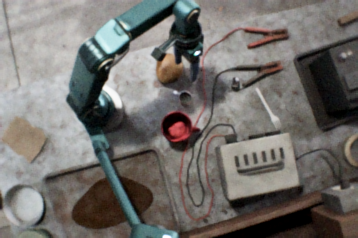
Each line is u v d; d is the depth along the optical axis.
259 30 1.095
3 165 1.085
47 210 1.072
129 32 0.673
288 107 1.098
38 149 1.080
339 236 0.795
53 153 1.088
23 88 1.106
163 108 1.099
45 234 1.031
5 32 2.050
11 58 2.036
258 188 0.943
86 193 1.072
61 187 1.075
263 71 1.084
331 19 1.123
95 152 0.922
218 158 1.022
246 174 0.947
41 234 1.014
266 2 2.059
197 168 1.079
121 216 1.065
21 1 2.067
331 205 0.878
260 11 2.054
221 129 1.093
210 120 1.092
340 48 0.935
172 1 0.696
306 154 1.079
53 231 1.066
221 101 1.100
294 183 0.944
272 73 1.107
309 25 1.121
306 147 1.087
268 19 1.123
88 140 1.091
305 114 1.096
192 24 0.728
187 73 1.108
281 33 1.119
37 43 2.043
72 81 0.794
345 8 1.127
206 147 1.083
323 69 1.007
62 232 1.057
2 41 2.045
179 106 1.099
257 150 0.952
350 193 0.816
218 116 1.096
